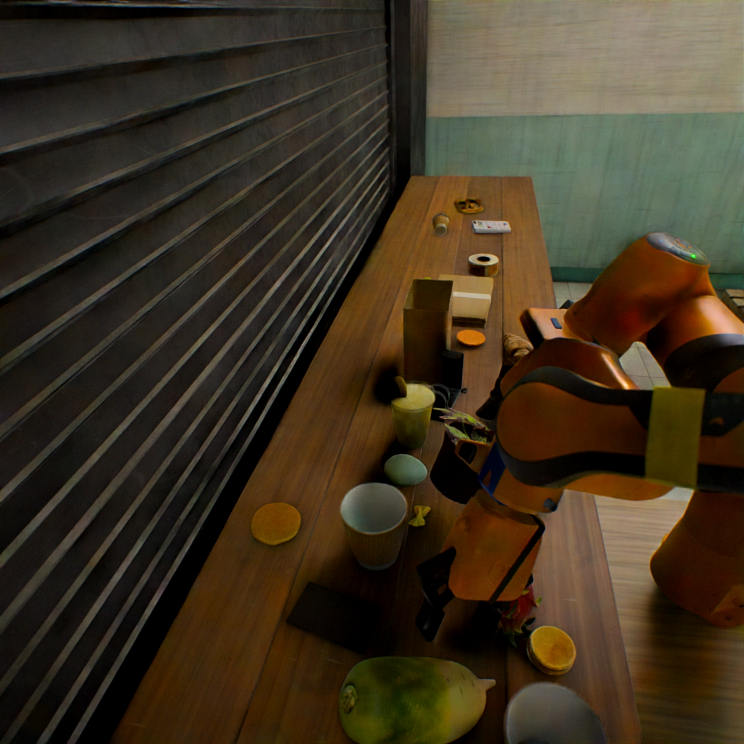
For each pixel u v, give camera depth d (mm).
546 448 384
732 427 299
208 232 989
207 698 661
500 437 420
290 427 1097
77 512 709
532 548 558
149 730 634
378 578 792
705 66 2837
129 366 787
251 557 833
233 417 1154
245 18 1063
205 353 1016
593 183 3289
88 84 665
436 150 3361
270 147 1234
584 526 855
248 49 1069
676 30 2773
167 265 867
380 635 719
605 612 732
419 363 1169
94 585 749
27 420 615
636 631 849
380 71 2361
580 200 3364
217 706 653
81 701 744
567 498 905
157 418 874
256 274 1212
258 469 998
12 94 561
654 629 851
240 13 1031
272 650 708
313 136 1531
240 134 1084
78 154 658
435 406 1065
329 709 644
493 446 542
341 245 1903
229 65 1016
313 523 887
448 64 3071
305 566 815
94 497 738
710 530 795
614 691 647
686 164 3125
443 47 3027
